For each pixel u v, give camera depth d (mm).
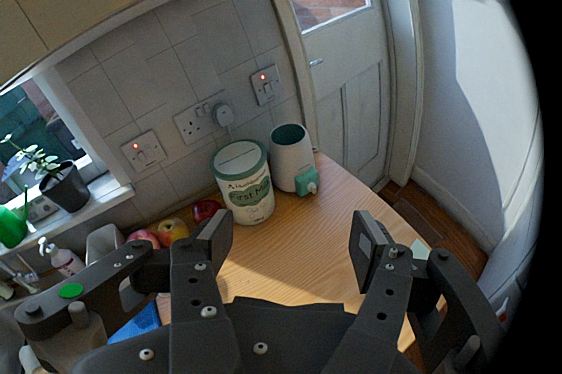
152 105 540
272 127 603
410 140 749
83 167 724
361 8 585
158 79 513
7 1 127
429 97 572
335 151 933
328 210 428
